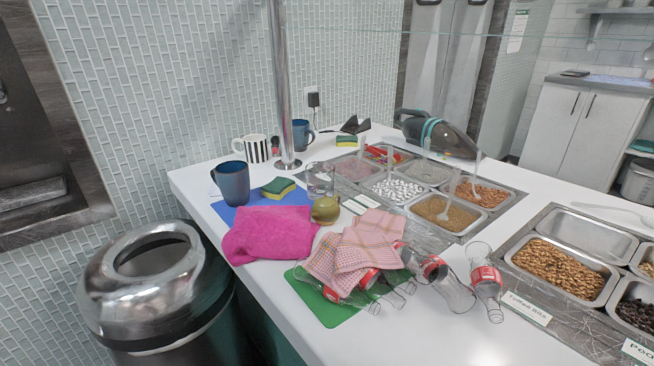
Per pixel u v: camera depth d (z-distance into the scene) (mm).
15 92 974
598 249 785
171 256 1104
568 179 2484
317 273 570
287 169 1066
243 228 701
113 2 829
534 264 660
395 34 1520
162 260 1102
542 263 670
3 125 985
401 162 1108
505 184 955
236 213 810
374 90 1573
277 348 1097
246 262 666
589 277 642
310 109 1360
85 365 1159
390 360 480
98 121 906
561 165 2491
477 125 2428
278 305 577
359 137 1335
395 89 1670
